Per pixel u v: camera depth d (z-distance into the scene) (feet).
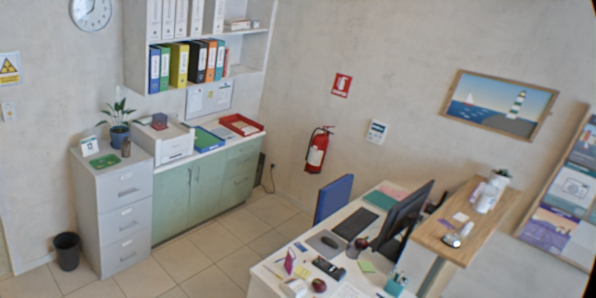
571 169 6.368
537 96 6.580
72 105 8.066
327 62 9.941
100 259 8.558
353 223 7.601
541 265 7.093
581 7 5.757
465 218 6.239
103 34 7.813
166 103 9.757
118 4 7.735
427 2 7.687
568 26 6.004
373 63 8.924
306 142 11.160
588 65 5.880
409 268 5.991
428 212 8.045
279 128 11.921
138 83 8.047
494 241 7.698
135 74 8.062
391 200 8.403
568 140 6.362
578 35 5.909
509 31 6.713
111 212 8.107
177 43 8.384
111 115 8.039
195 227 10.913
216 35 8.553
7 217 8.177
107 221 8.147
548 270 7.006
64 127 8.171
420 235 5.802
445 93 7.812
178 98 9.950
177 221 9.892
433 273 5.688
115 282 8.950
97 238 8.314
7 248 8.668
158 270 9.356
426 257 5.720
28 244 8.893
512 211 7.317
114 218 8.244
